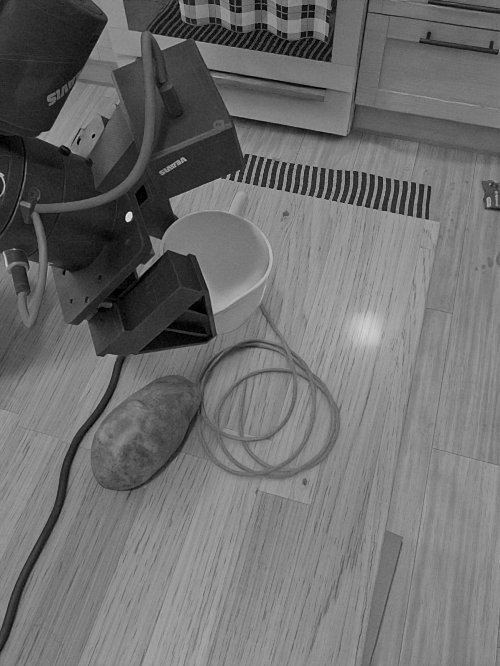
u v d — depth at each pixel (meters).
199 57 0.305
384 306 0.567
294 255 0.601
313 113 1.899
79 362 0.544
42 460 0.497
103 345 0.345
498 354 1.573
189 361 0.542
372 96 1.822
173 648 0.424
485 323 1.622
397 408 0.514
